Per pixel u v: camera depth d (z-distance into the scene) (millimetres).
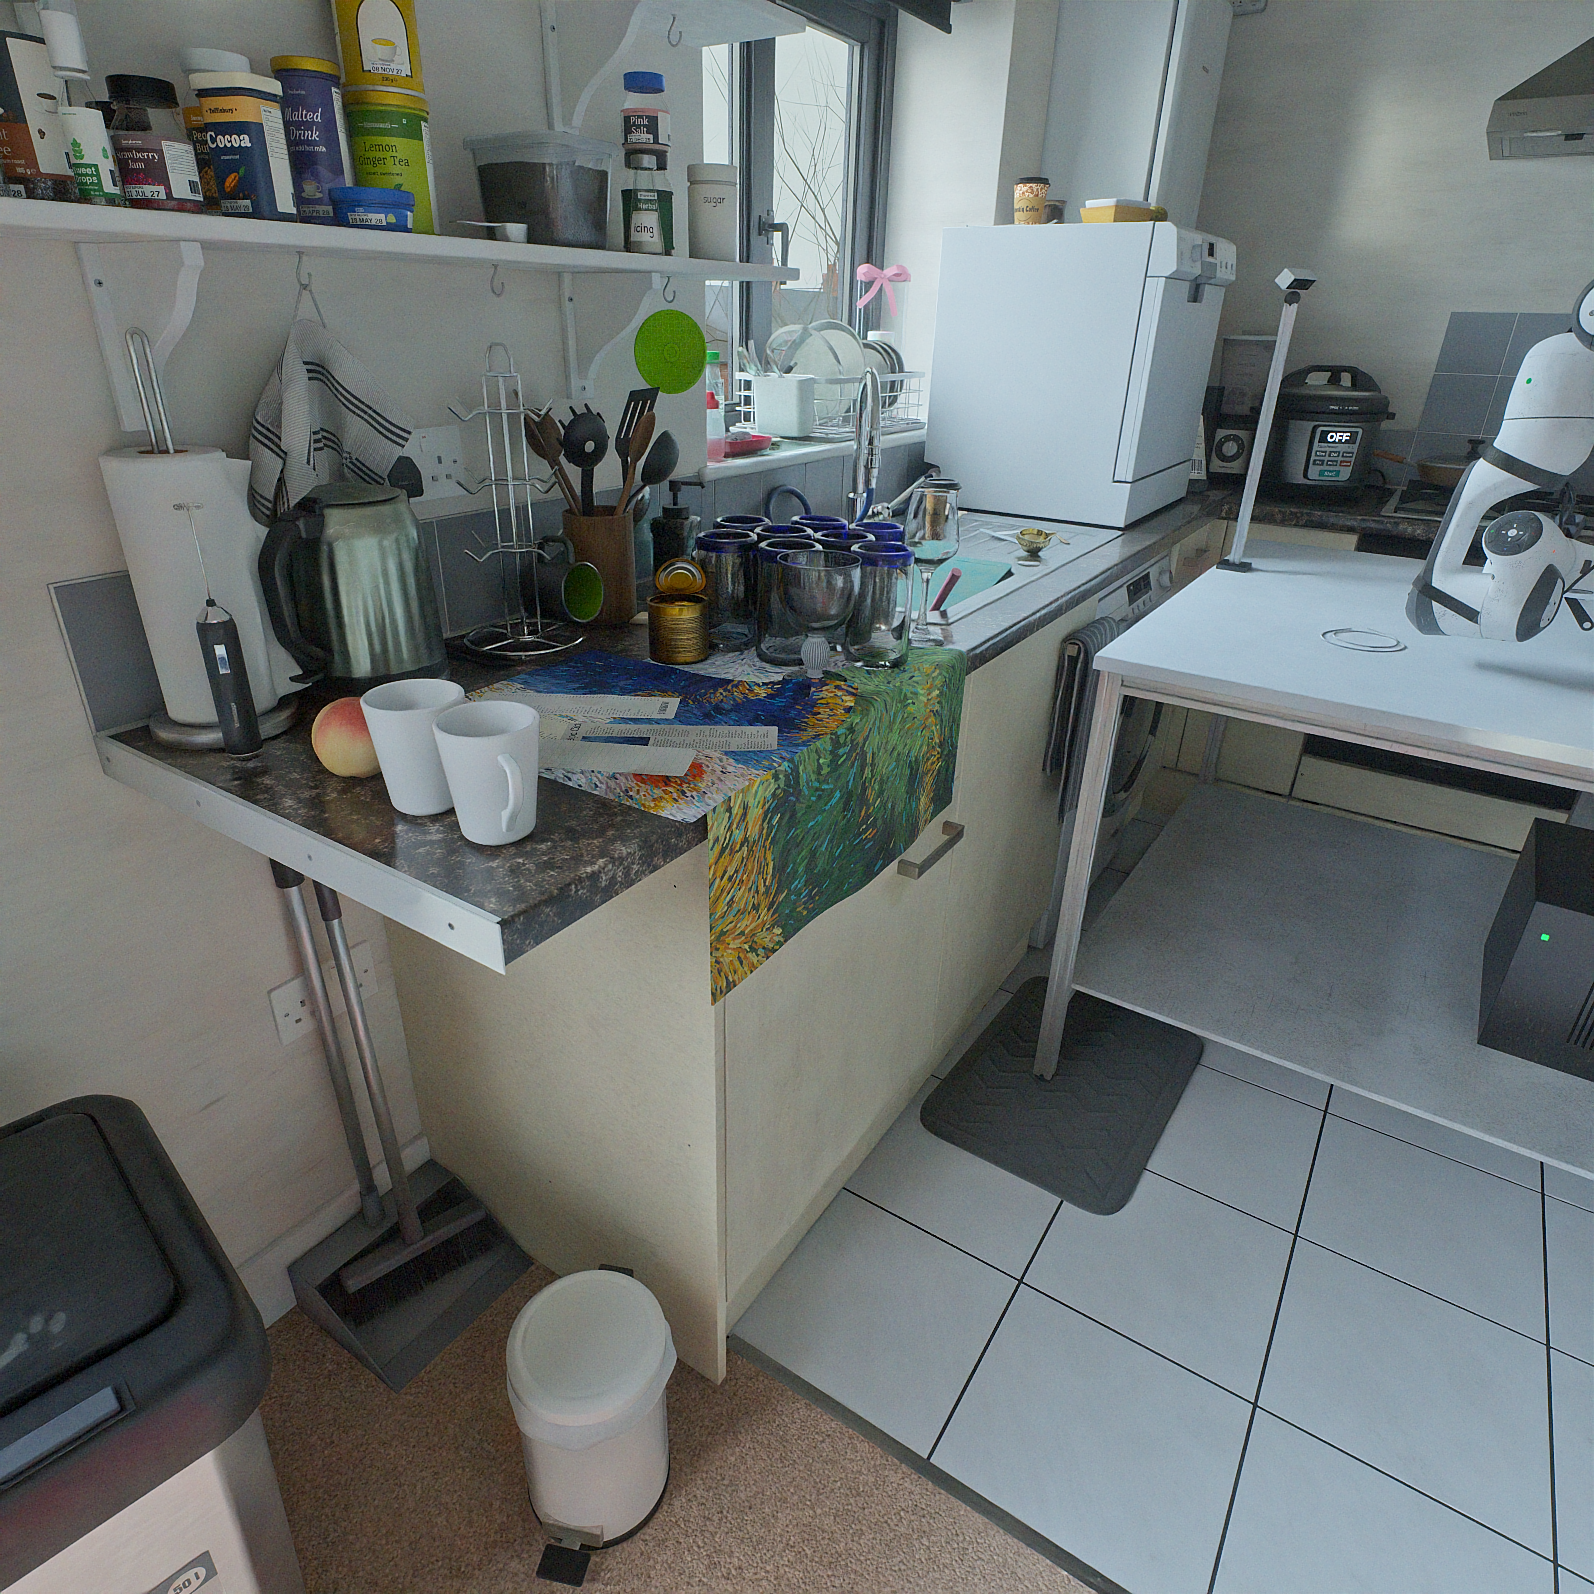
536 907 767
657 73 1309
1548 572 1406
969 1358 1402
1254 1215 1638
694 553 1533
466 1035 1405
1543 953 1583
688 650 1281
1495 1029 1663
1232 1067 1963
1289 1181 1704
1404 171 2619
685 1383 1360
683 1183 1231
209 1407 741
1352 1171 1727
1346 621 1739
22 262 893
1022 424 2222
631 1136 1259
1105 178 2507
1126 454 2125
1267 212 2813
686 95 1502
